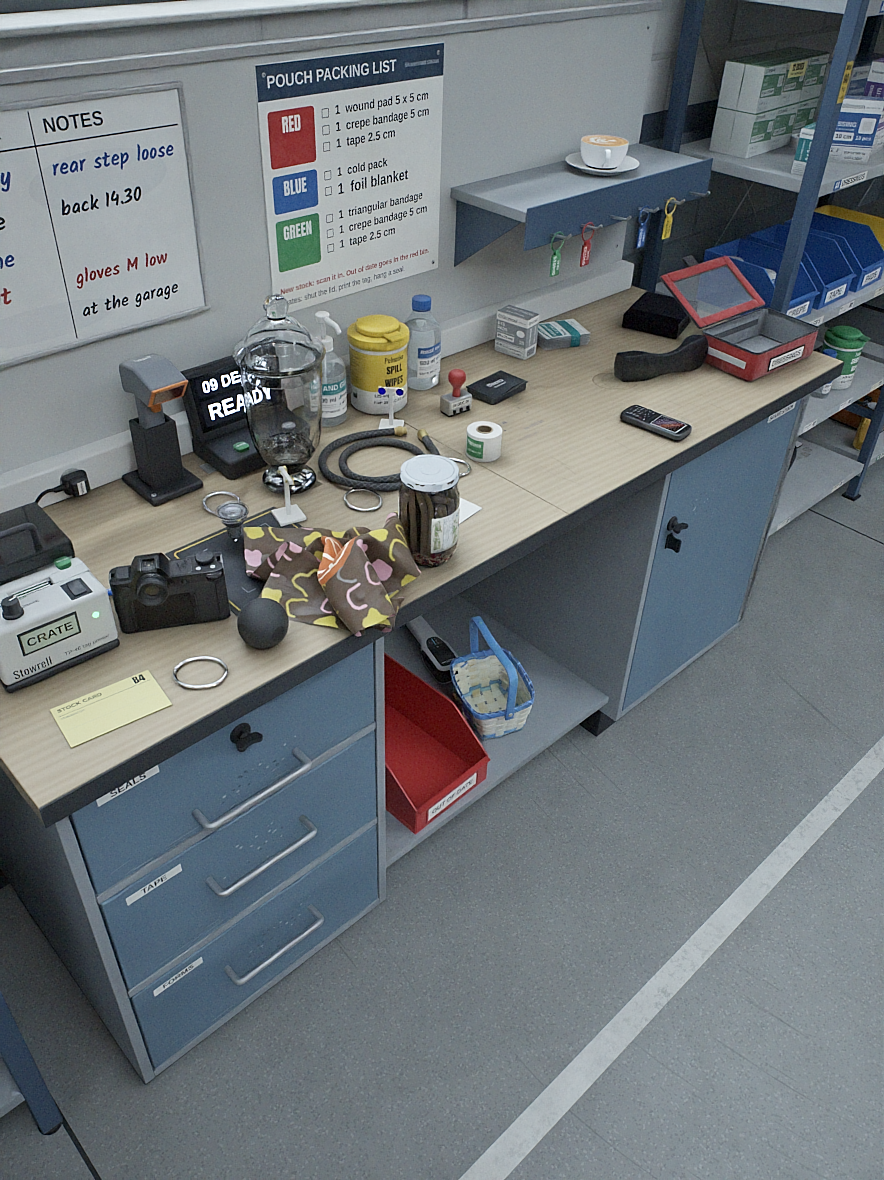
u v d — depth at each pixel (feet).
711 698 8.036
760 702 8.016
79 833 3.860
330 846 5.267
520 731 6.955
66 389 4.892
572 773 7.339
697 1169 5.157
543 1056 5.614
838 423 11.036
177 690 3.948
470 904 6.405
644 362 6.283
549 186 6.130
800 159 6.844
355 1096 5.404
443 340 6.482
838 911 6.447
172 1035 5.057
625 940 6.228
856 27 6.058
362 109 5.313
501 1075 5.520
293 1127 5.264
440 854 6.715
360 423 5.804
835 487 9.996
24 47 4.141
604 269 7.476
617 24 6.397
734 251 7.983
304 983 5.928
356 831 5.400
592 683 7.348
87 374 4.933
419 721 6.901
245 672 4.045
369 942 6.162
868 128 7.036
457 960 6.081
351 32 5.077
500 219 5.928
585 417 5.952
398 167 5.675
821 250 8.094
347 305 5.922
